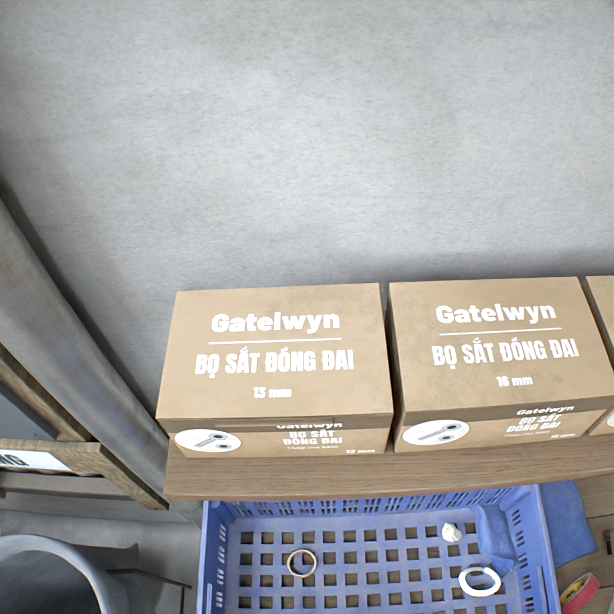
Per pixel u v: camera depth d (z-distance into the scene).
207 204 0.523
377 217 0.542
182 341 0.460
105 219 0.535
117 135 0.446
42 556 1.247
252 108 0.430
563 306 0.463
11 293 0.488
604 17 0.347
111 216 0.531
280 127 0.448
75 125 0.433
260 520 1.003
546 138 0.453
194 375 0.437
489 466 0.471
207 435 0.443
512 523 0.944
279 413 0.412
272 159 0.477
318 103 0.428
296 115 0.438
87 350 0.638
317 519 0.999
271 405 0.417
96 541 1.735
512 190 0.509
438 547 0.957
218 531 0.910
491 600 0.872
